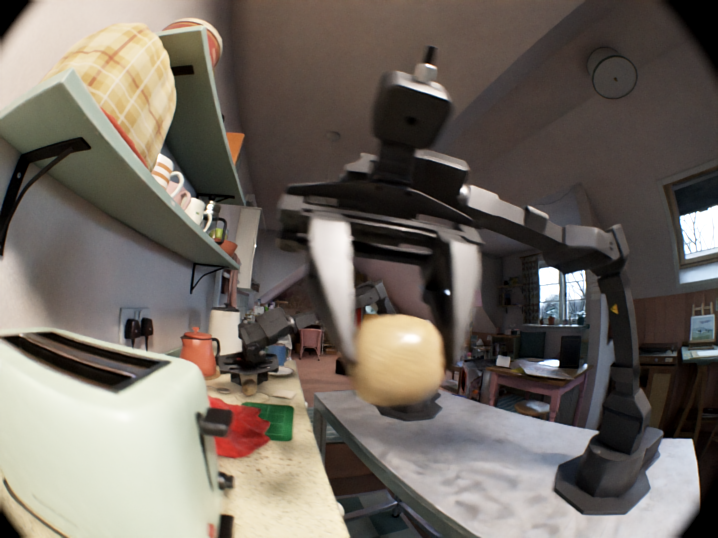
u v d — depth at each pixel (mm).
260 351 488
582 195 1307
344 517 745
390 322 113
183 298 819
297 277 4818
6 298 83
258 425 405
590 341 1184
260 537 140
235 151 788
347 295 112
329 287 112
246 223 1714
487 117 1353
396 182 165
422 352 103
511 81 868
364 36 656
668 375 596
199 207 581
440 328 134
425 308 5237
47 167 102
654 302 1020
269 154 1542
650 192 752
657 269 925
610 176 1016
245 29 576
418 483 313
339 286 113
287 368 891
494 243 3160
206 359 653
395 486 341
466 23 507
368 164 214
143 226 417
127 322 421
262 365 546
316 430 755
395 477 346
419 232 162
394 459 401
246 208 1727
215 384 609
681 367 567
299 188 159
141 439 79
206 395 188
